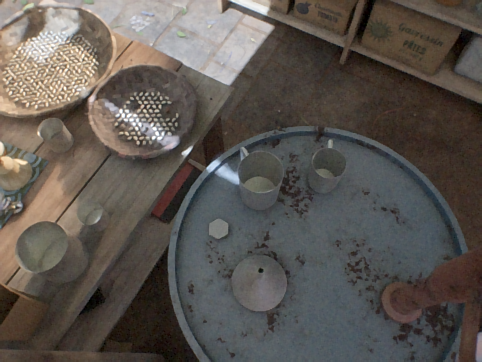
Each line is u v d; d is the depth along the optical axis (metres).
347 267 0.767
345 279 0.758
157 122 0.990
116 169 0.952
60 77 1.062
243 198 0.799
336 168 0.817
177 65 1.071
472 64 1.734
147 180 0.939
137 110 1.014
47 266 0.861
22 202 0.925
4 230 0.899
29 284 0.850
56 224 0.799
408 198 0.819
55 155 0.972
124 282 1.401
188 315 0.740
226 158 0.852
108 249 0.875
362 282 0.755
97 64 1.070
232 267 0.773
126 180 0.940
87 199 0.924
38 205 0.921
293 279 0.761
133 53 1.092
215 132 1.151
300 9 1.930
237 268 0.755
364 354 0.705
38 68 1.069
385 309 0.721
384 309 0.723
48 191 0.934
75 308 0.827
